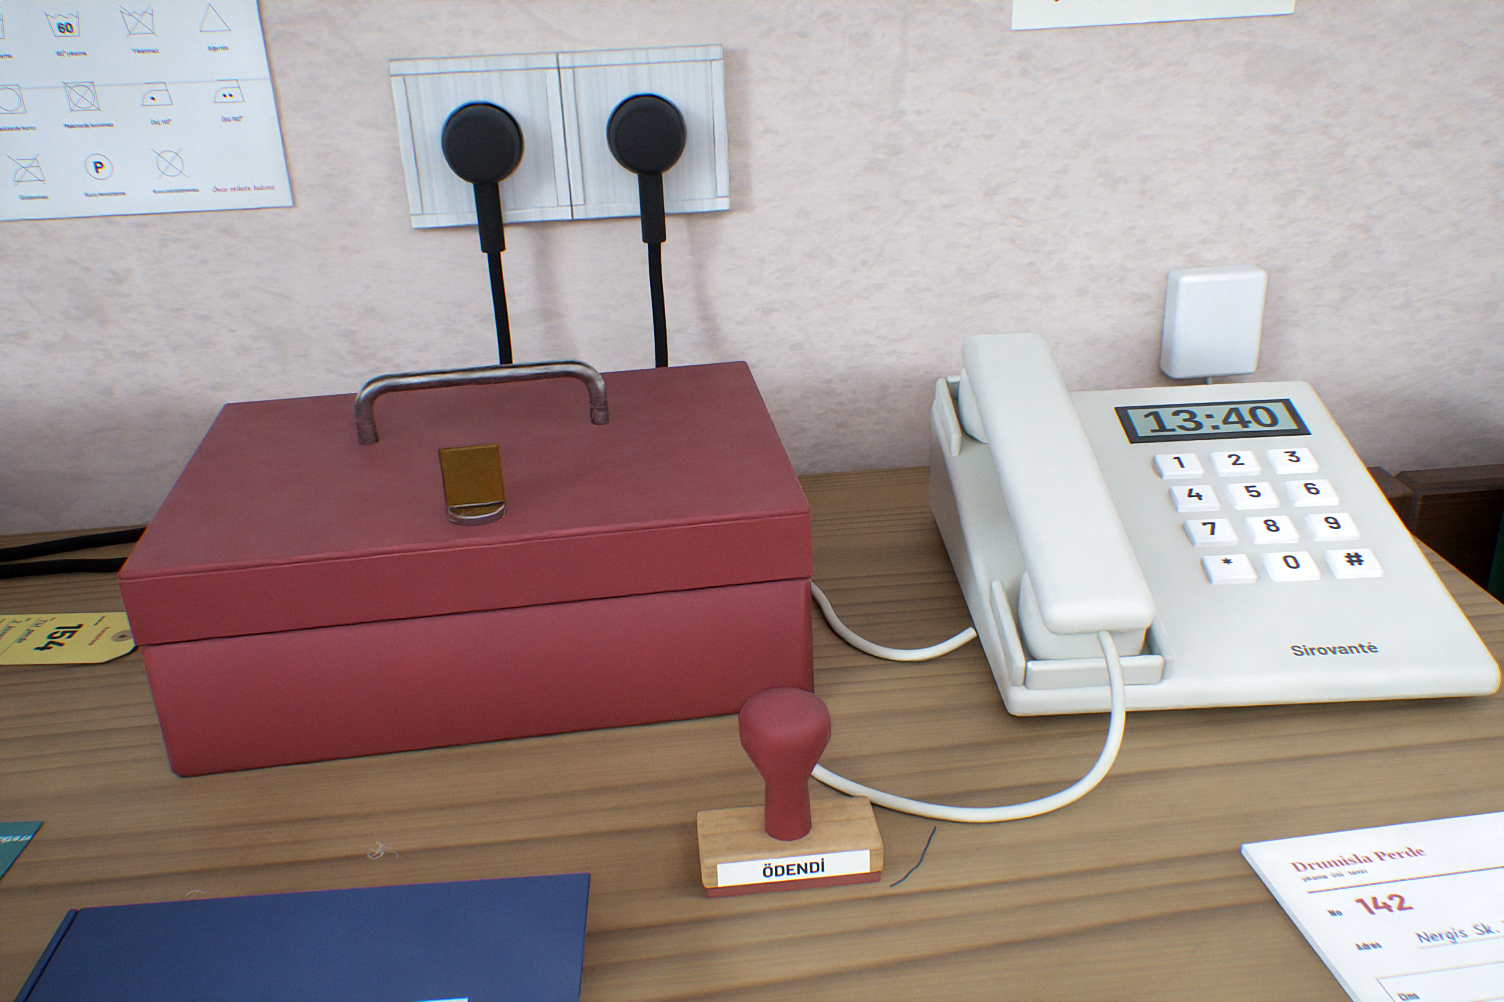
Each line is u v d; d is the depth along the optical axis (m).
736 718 0.548
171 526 0.522
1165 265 0.765
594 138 0.696
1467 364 0.809
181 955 0.411
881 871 0.460
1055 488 0.561
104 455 0.748
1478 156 0.758
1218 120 0.735
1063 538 0.536
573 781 0.513
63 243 0.701
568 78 0.682
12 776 0.532
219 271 0.714
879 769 0.513
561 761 0.525
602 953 0.430
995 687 0.561
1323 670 0.529
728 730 0.540
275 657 0.509
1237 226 0.760
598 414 0.600
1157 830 0.475
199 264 0.712
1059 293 0.765
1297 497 0.607
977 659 0.582
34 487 0.751
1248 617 0.553
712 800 0.499
